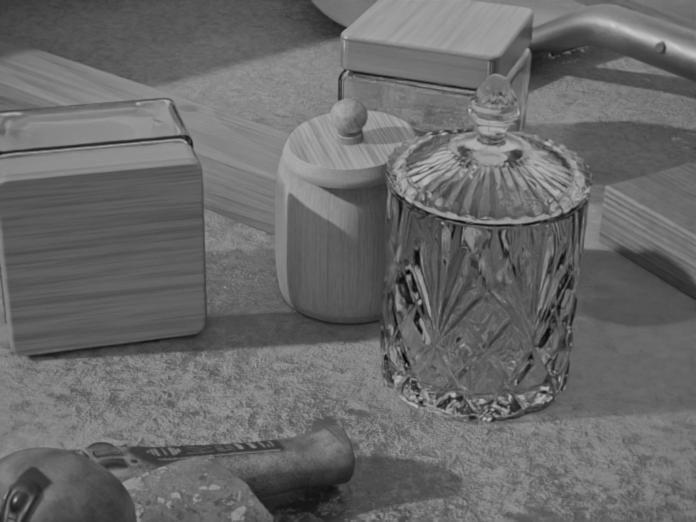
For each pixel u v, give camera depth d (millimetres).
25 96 1176
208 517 662
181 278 897
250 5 1532
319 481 760
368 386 878
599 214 1099
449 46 1058
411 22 1105
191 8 1519
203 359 901
